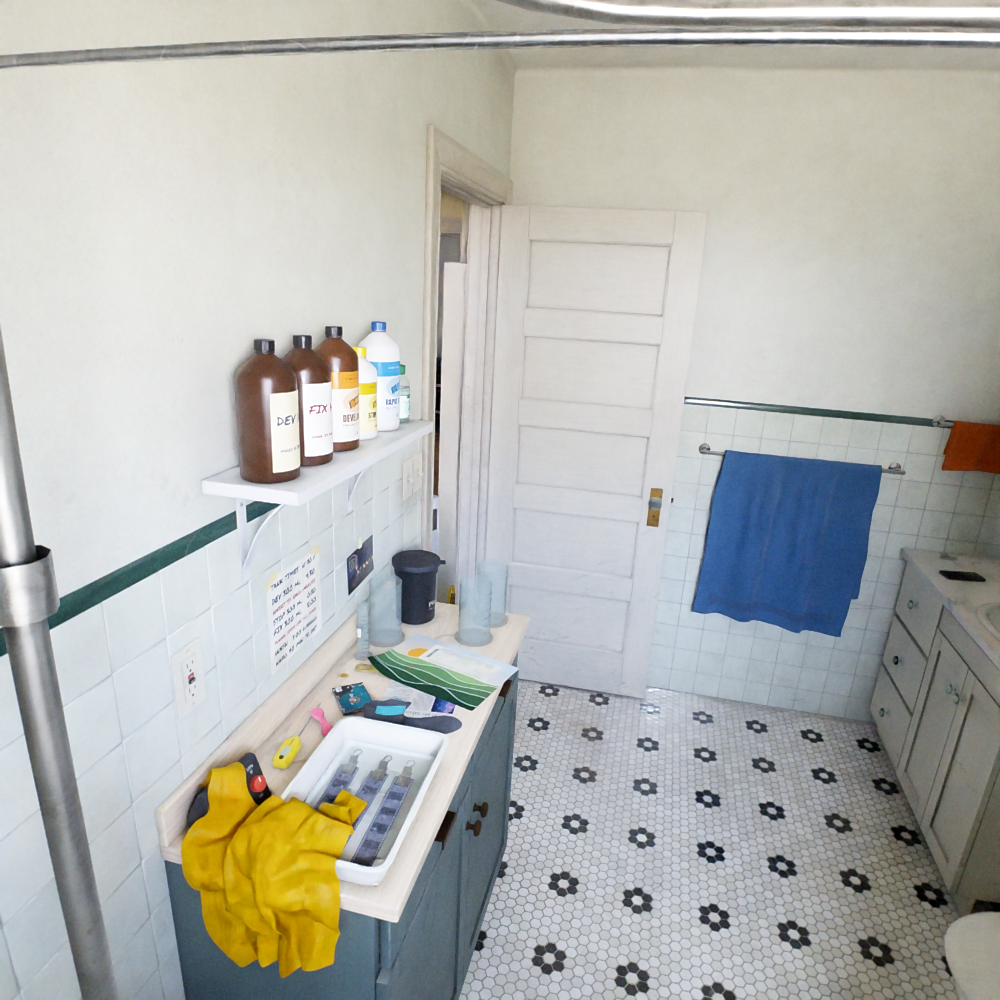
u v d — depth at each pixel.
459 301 2.969
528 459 2.885
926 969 1.861
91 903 0.311
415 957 1.222
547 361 2.751
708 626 3.044
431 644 1.711
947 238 2.420
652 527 2.839
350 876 1.005
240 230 1.094
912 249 2.457
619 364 2.693
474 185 2.235
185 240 0.974
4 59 0.202
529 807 2.407
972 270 2.430
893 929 1.984
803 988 1.797
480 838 1.712
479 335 2.799
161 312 0.946
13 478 0.249
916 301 2.501
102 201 0.822
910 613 2.588
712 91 2.463
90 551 0.873
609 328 2.650
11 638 0.264
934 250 2.441
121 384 0.891
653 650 3.139
